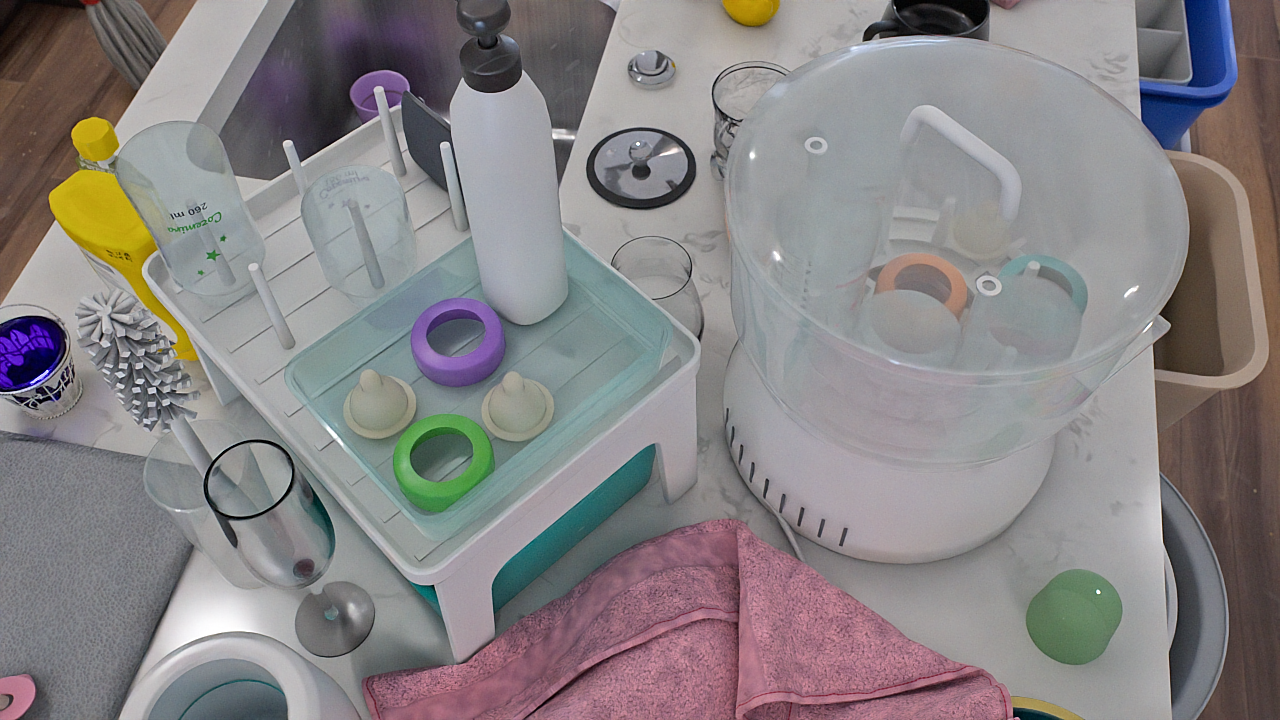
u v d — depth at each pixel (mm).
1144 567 857
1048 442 844
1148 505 886
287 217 848
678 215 1060
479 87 625
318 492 905
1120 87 1144
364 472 727
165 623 846
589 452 719
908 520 813
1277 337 2087
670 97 1148
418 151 851
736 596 829
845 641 807
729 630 808
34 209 2316
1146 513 882
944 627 834
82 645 831
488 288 770
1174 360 1236
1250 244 1147
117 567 865
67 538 880
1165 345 1264
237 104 1218
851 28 1201
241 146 1237
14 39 2609
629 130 1116
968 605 843
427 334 781
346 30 1396
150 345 640
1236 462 1945
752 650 783
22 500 899
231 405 952
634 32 1203
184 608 853
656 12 1221
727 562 851
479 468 702
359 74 1447
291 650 705
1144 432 922
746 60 1176
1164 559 953
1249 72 2477
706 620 795
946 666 785
